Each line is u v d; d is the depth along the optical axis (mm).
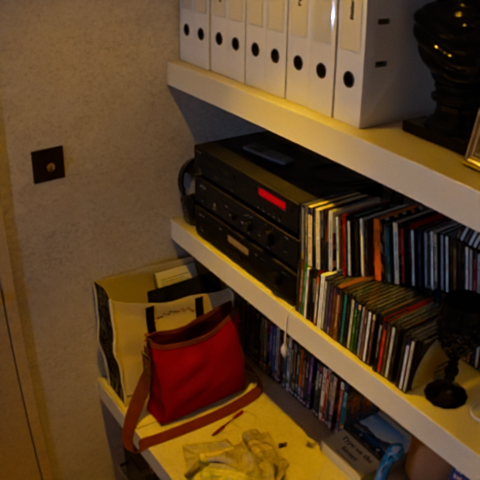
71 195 1726
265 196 1507
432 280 1343
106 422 2093
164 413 1804
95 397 2028
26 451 1940
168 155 1845
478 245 1237
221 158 1644
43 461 1990
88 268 1840
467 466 1118
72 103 1628
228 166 1612
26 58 1514
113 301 1762
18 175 1620
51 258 1762
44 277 1772
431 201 1066
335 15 1195
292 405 1911
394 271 1366
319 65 1275
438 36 1092
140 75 1702
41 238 1723
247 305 2049
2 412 1839
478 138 1038
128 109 1722
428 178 1059
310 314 1463
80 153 1694
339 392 1762
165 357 1750
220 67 1582
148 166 1823
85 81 1624
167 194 1893
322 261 1403
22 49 1500
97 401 2039
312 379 1839
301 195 1450
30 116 1578
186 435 1794
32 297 1774
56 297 1817
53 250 1757
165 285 1931
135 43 1658
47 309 1815
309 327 1456
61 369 1917
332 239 1375
